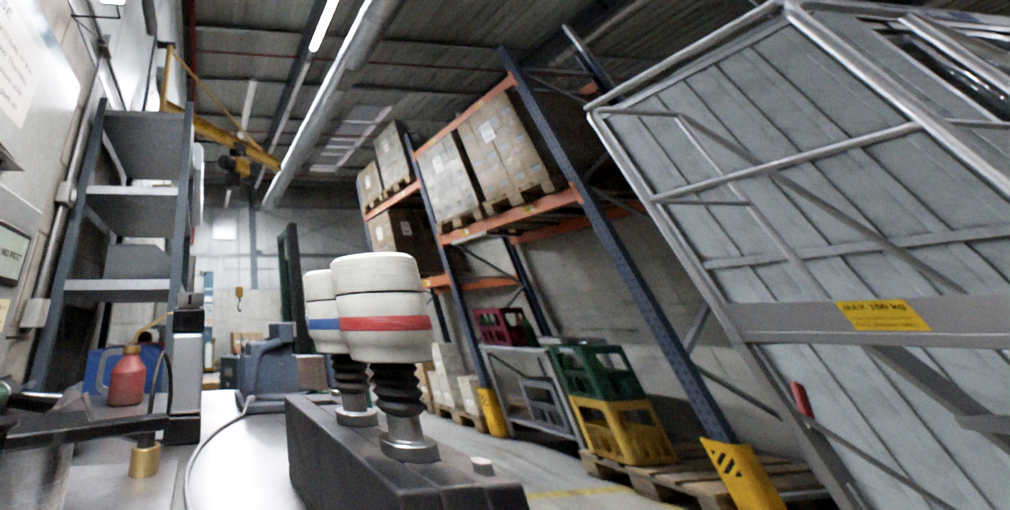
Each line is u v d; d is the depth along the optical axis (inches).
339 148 381.19
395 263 9.65
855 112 62.96
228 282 416.15
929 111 32.79
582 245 147.69
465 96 306.23
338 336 11.67
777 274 70.74
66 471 9.92
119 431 8.42
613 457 94.89
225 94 295.04
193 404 19.46
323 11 198.17
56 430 7.95
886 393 58.91
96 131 52.39
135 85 85.53
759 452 99.14
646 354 125.07
